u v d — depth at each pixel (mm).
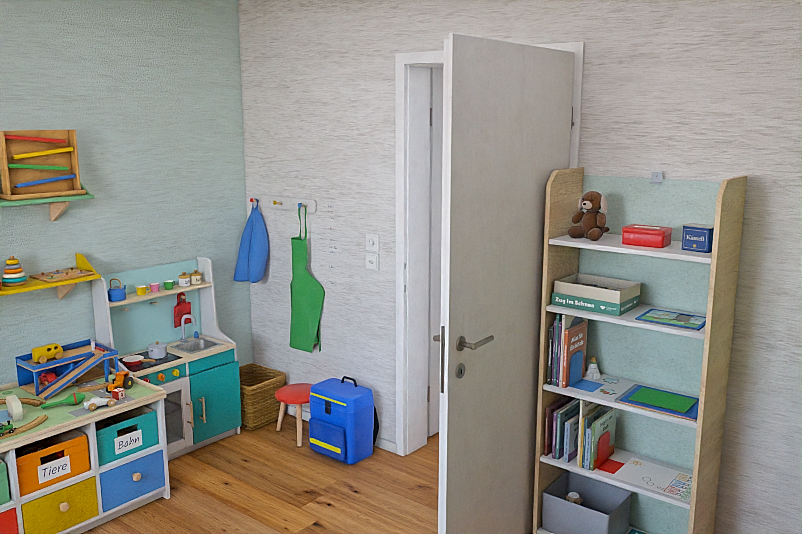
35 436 2909
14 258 3291
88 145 3588
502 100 2523
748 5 2540
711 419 2648
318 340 4180
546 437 2995
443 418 2513
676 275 2818
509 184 2634
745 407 2757
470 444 2636
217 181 4208
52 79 3414
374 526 3227
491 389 2713
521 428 2958
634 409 2716
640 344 2952
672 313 2753
